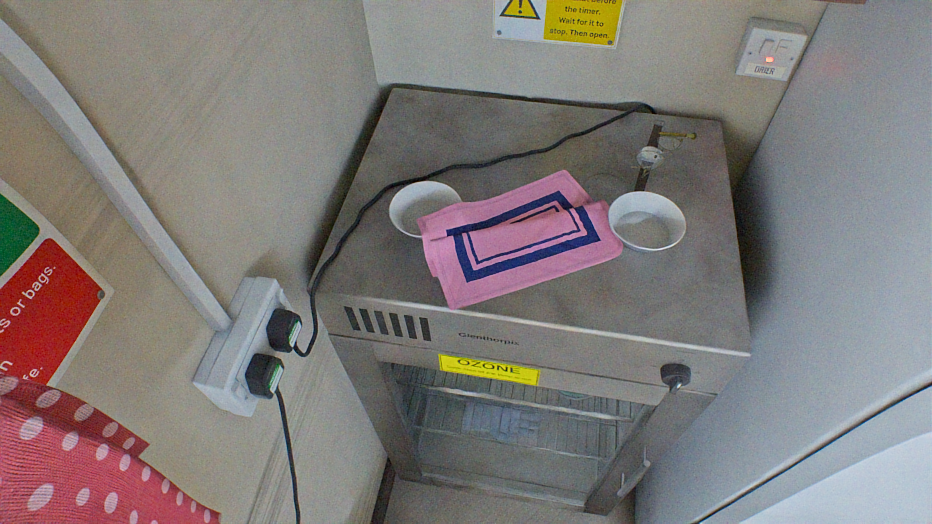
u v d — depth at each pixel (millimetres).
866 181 611
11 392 243
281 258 759
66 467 244
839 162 679
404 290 749
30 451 226
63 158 385
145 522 298
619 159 896
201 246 574
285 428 714
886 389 527
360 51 946
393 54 997
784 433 731
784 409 743
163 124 489
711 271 763
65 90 362
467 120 959
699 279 755
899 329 520
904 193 539
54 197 382
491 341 780
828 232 689
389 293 746
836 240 666
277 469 836
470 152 911
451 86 1032
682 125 944
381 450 1490
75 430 248
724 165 886
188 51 506
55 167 379
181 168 524
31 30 354
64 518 243
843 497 653
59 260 390
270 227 716
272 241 727
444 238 766
